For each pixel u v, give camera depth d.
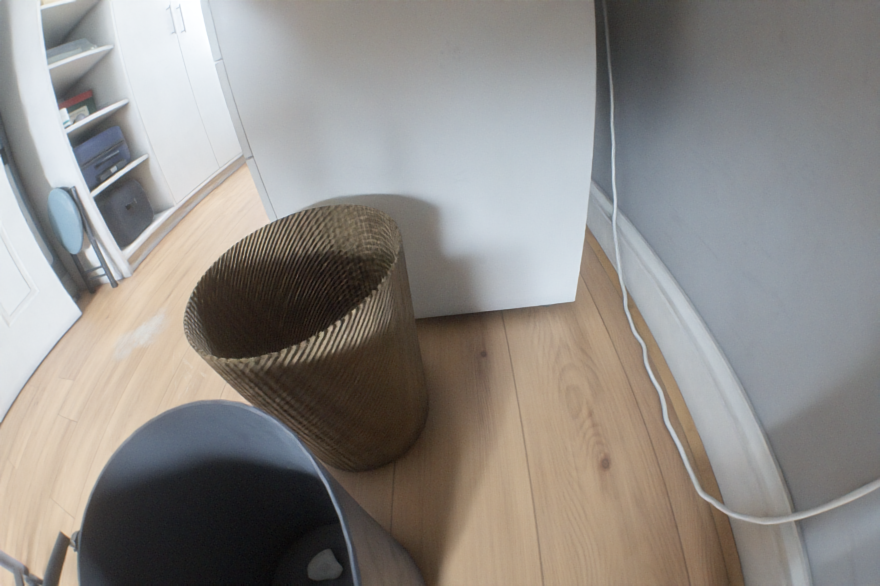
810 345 0.200
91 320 0.840
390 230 0.378
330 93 0.371
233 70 0.332
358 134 0.410
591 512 0.351
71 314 0.828
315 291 0.493
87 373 0.626
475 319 0.639
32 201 0.711
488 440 0.455
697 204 0.385
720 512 0.290
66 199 0.707
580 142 0.419
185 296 0.841
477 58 0.350
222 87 0.345
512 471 0.415
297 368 0.251
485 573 0.315
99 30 0.647
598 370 0.514
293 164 0.430
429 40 0.335
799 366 0.215
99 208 0.926
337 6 0.298
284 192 0.457
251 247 0.405
